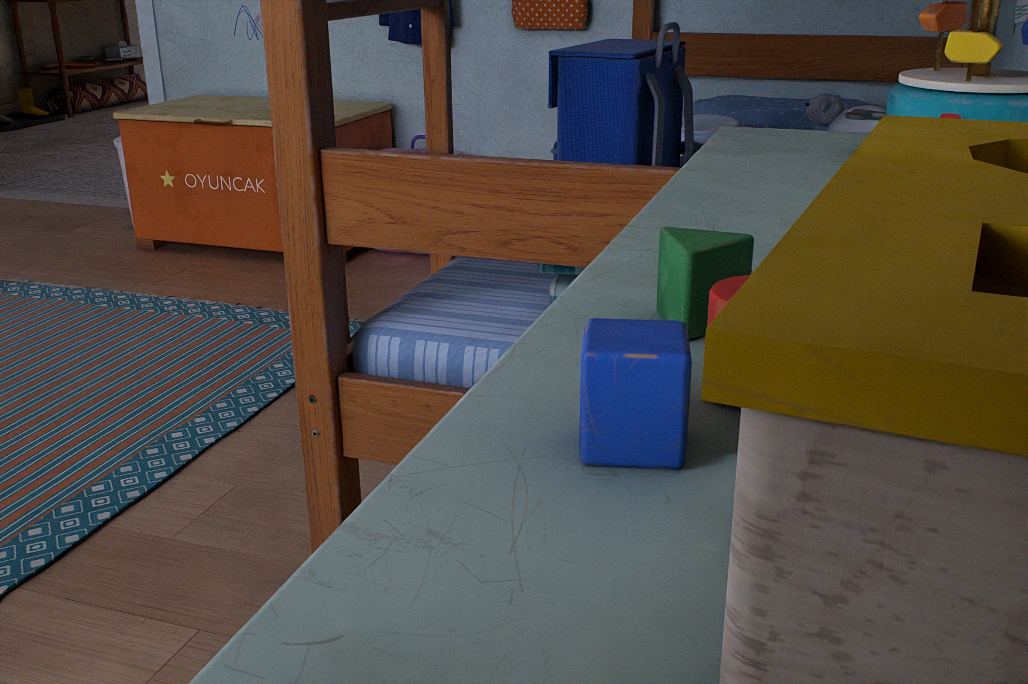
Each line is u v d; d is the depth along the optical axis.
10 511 1.759
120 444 1.993
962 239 0.152
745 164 0.782
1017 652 0.117
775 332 0.116
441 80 1.699
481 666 0.236
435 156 1.197
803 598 0.127
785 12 2.882
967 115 0.716
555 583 0.267
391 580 0.269
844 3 2.825
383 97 3.375
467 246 1.221
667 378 0.311
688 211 0.643
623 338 0.322
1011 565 0.114
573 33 3.098
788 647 0.130
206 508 1.779
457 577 0.270
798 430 0.120
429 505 0.305
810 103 2.320
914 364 0.108
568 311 0.467
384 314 1.416
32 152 4.984
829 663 0.128
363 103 3.324
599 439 0.321
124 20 6.762
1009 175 0.194
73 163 4.715
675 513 0.299
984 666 0.119
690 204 0.661
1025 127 0.245
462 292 1.498
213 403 2.179
